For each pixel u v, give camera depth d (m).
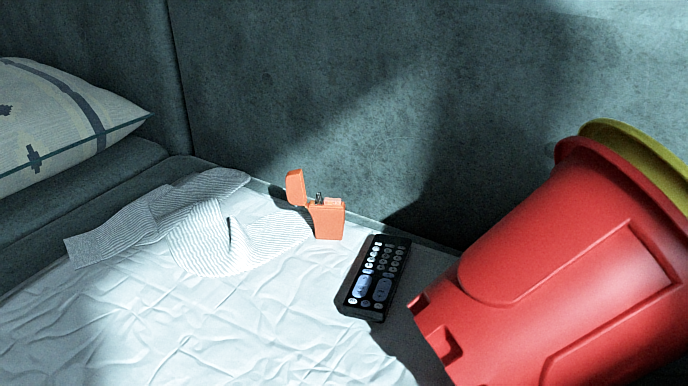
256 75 0.906
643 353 0.458
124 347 0.666
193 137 1.073
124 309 0.717
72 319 0.705
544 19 0.635
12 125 0.878
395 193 0.856
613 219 0.455
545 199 0.498
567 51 0.630
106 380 0.628
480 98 0.712
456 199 0.800
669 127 0.607
